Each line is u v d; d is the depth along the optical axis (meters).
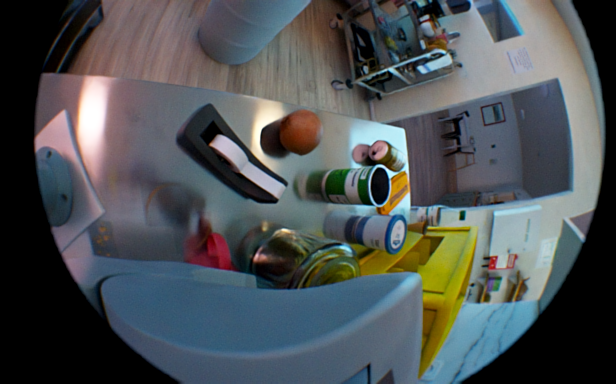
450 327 0.262
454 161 5.383
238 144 0.253
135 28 0.700
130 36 0.681
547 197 0.729
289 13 0.807
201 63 1.033
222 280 0.067
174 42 0.906
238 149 0.230
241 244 0.261
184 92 0.244
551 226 0.597
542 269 0.509
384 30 1.556
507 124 4.203
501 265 0.860
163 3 0.826
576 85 0.475
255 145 0.314
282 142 0.316
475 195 2.873
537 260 0.599
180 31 0.933
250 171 0.251
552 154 1.432
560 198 0.587
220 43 0.927
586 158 0.390
